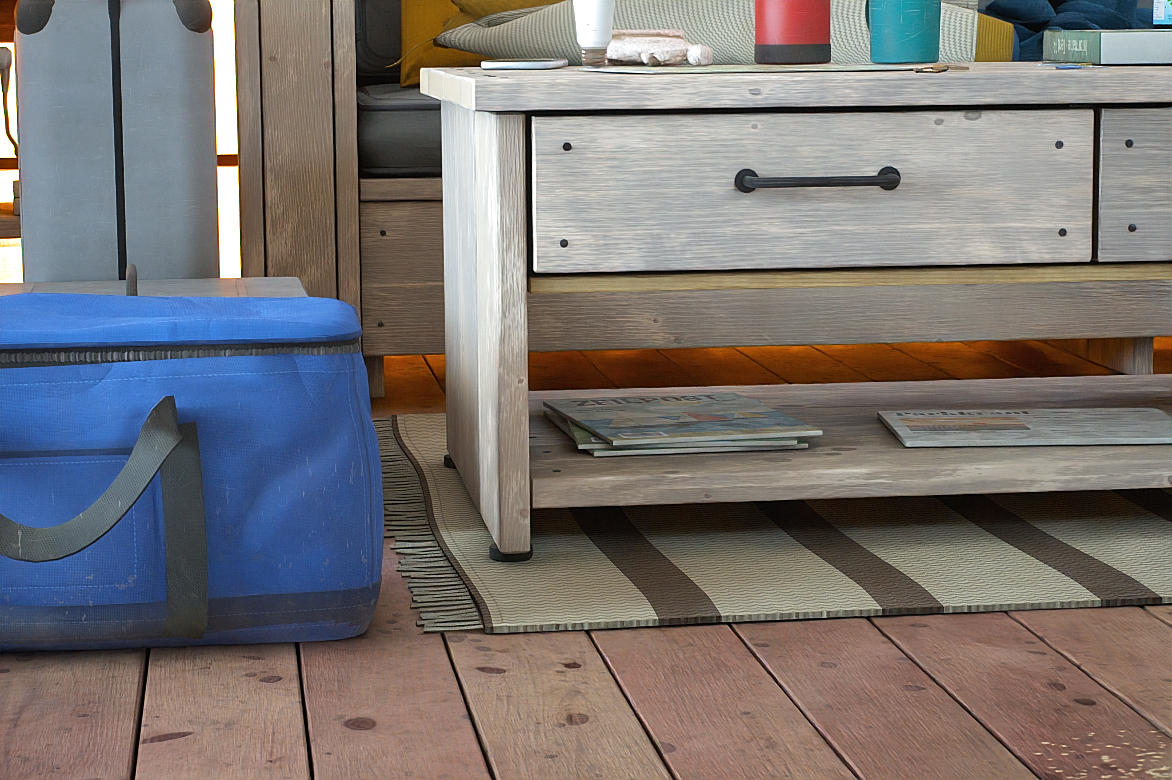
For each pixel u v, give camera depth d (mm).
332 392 2128
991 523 2601
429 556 2483
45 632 2092
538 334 3450
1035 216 2424
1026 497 2738
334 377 2127
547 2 3563
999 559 2429
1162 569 2374
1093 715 1909
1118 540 2512
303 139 3357
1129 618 2213
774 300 3485
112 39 2995
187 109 3024
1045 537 2531
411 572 2404
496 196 2366
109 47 2997
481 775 1769
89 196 3014
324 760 1808
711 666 2064
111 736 1875
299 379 2118
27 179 3020
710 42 3521
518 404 2392
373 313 3418
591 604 2256
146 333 2101
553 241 2368
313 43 3343
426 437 3174
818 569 2388
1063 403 2855
